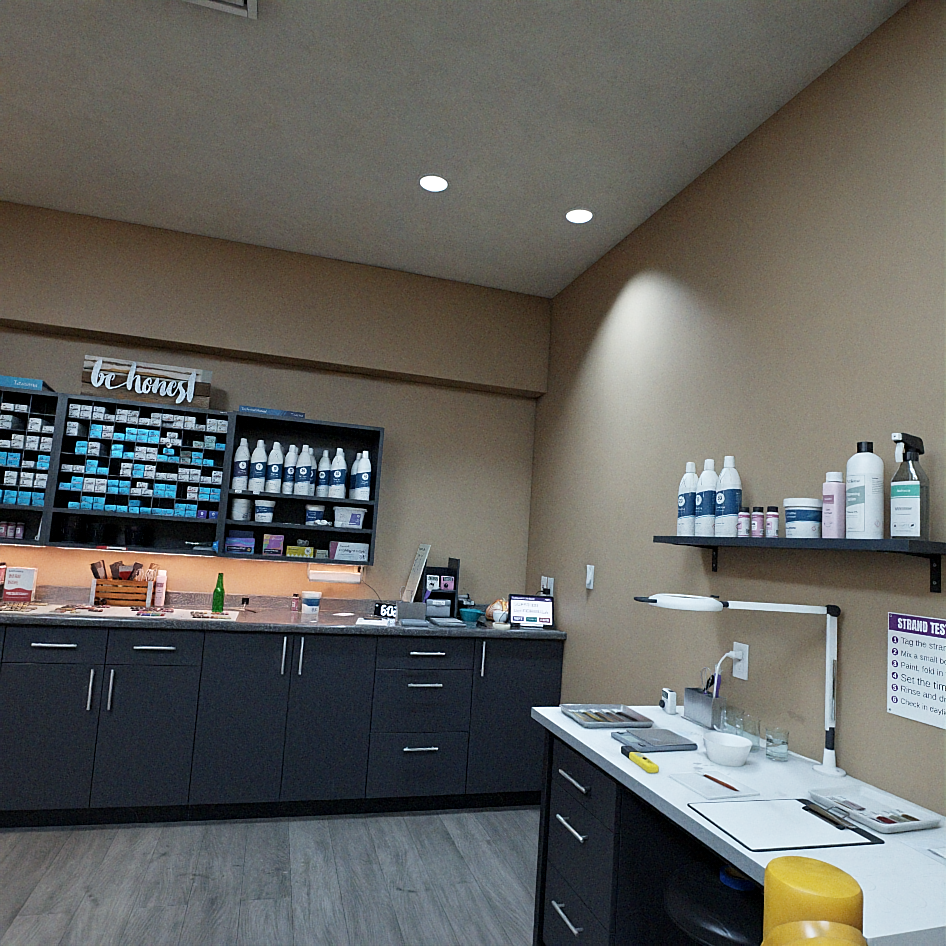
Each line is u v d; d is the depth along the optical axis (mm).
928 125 1643
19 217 3219
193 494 3315
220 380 3596
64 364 3378
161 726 2841
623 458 3000
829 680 1732
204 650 2917
